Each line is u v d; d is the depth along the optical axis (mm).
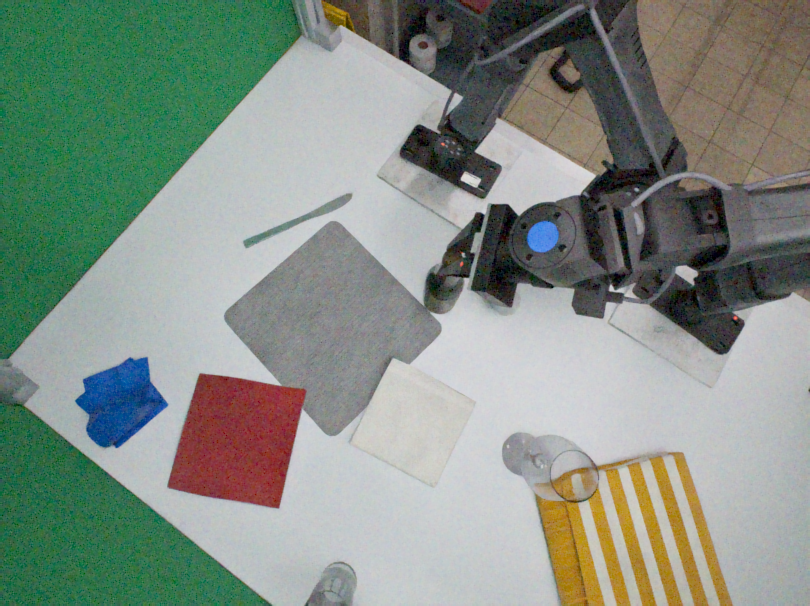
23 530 495
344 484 702
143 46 632
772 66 1975
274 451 697
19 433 649
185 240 794
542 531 690
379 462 710
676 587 638
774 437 729
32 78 536
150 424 718
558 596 669
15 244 637
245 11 750
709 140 1880
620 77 408
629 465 681
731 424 733
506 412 732
